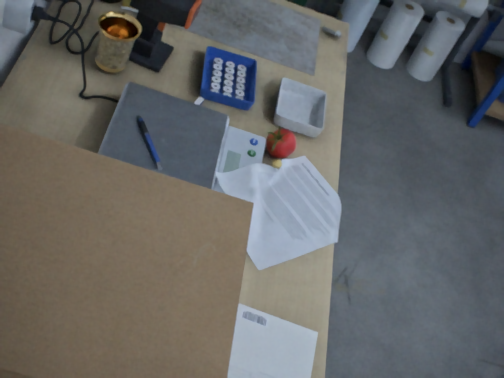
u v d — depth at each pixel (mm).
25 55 1599
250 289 1383
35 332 959
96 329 990
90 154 1187
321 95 1798
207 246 1140
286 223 1520
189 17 1601
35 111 1503
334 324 2502
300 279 1437
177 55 1763
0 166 1115
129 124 1487
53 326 973
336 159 1700
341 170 3021
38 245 1046
